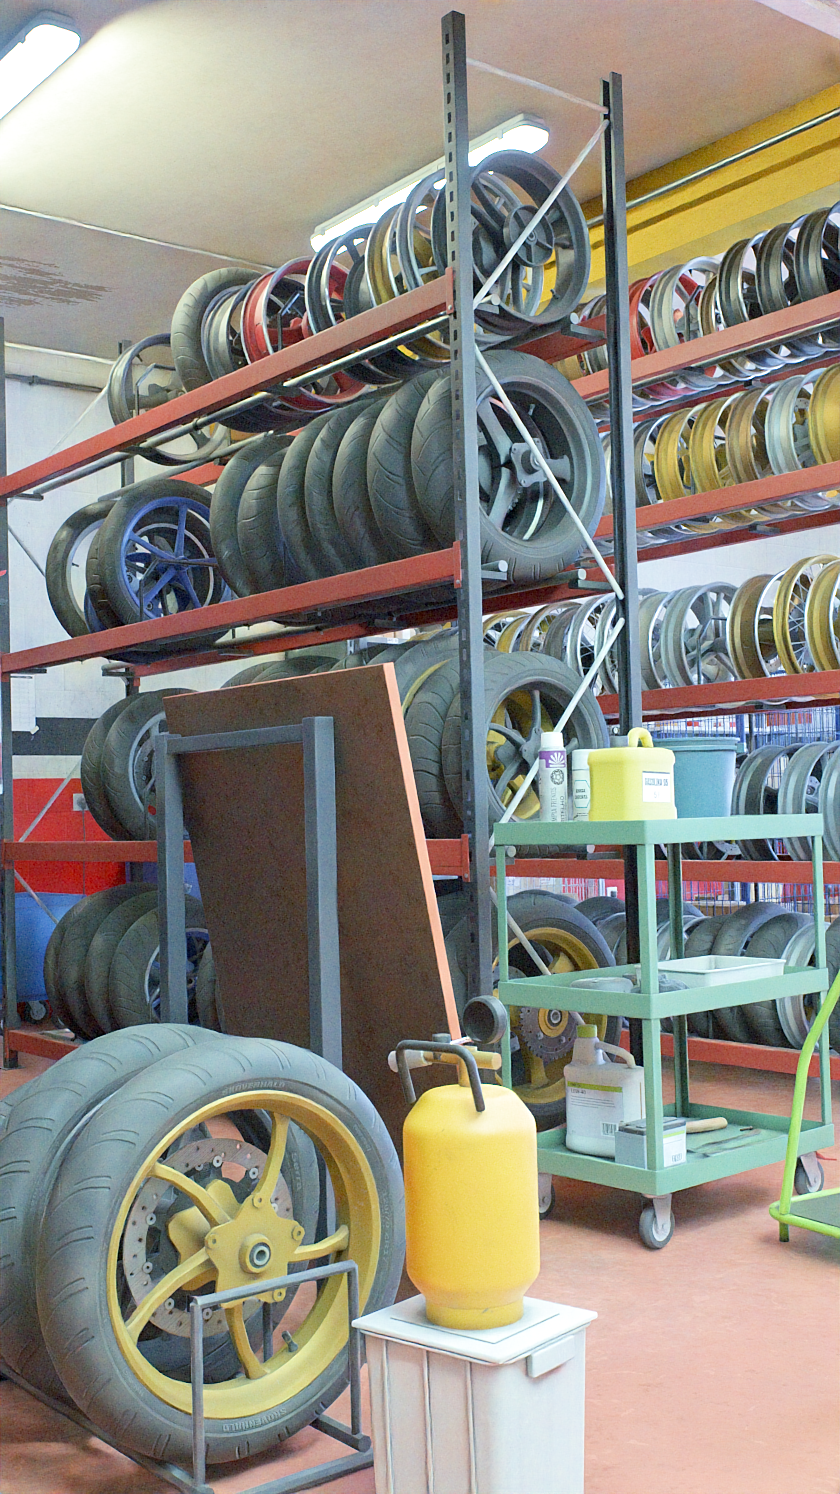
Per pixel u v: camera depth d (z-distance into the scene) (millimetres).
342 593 4282
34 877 7575
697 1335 2794
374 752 2671
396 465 4104
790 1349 2710
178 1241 2279
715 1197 3773
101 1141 2124
